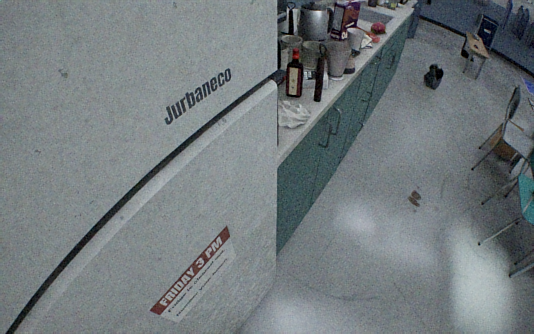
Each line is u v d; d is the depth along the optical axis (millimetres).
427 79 2541
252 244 615
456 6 3900
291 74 780
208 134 295
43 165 131
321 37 1029
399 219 1545
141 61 168
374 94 1774
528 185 1127
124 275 256
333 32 1172
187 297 432
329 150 1240
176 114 228
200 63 222
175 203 289
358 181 1747
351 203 1637
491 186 1670
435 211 1564
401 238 1459
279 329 1167
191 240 358
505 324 970
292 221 1262
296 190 1046
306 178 1097
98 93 150
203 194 333
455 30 4326
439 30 4281
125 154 197
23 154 114
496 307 1064
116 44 142
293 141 719
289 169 845
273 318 1206
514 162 1759
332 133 1051
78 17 107
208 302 544
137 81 174
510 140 1398
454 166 1817
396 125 2125
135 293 288
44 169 133
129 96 175
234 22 228
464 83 2752
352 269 1359
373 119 2171
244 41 256
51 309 167
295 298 1272
